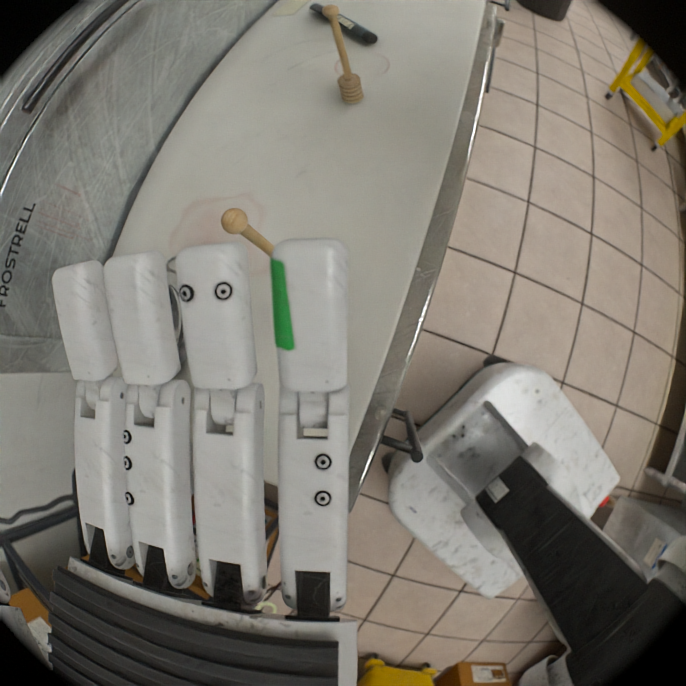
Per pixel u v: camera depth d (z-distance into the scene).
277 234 0.243
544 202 1.008
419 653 1.013
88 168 0.204
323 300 0.057
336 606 0.057
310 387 0.064
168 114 0.260
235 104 0.259
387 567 1.066
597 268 0.964
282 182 0.244
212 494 0.062
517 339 1.022
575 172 0.978
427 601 1.029
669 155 0.837
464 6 0.219
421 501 0.697
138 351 0.062
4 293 0.162
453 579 1.018
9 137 0.101
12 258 0.161
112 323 0.060
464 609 0.998
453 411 0.727
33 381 0.414
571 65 0.949
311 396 0.067
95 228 0.246
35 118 0.116
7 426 0.353
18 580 0.276
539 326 1.008
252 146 0.252
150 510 0.061
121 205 0.266
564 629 0.170
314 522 0.061
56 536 0.480
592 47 0.897
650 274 0.905
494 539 0.442
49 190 0.173
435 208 0.235
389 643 1.041
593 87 0.929
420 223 0.225
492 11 0.223
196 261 0.055
